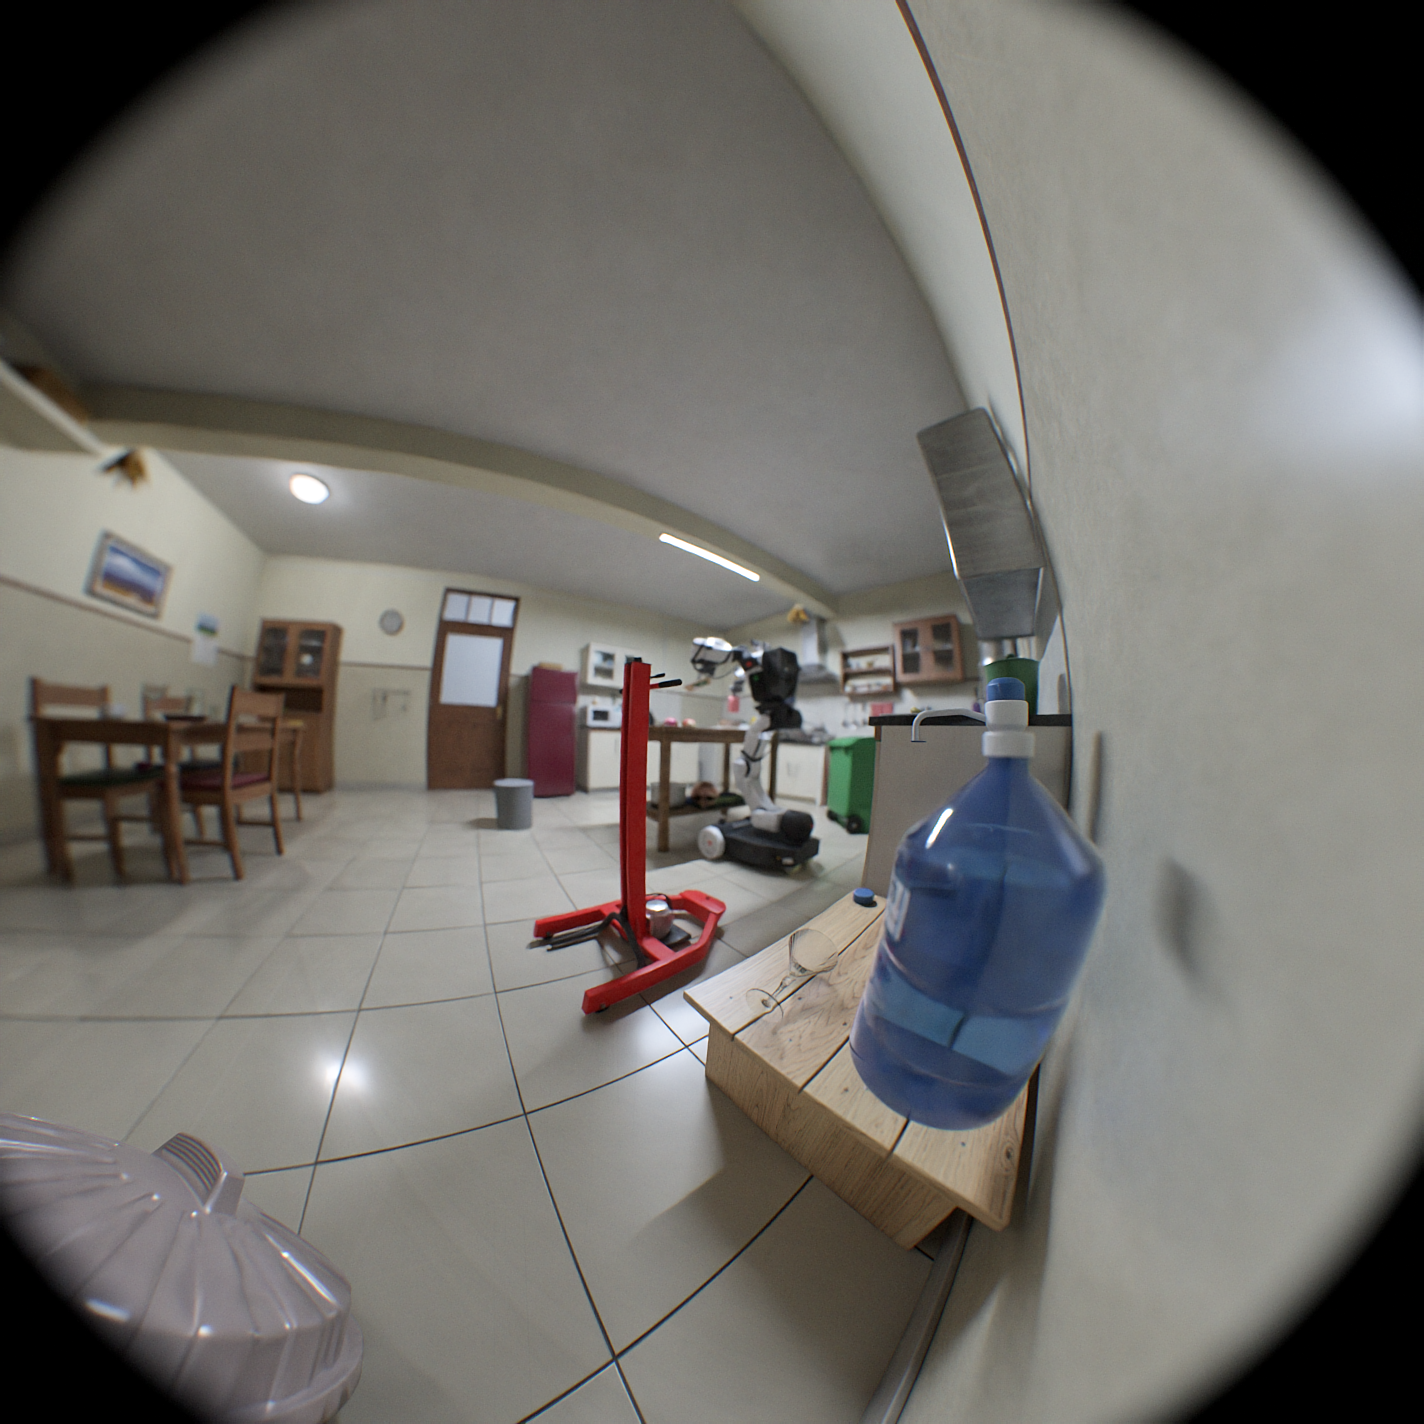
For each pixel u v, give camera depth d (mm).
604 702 4514
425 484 1631
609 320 777
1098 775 290
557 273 523
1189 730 93
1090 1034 122
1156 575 111
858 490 1904
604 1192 216
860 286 532
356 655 2495
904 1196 137
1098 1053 98
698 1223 178
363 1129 179
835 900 1352
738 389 1198
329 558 2102
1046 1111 117
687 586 4021
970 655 2611
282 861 856
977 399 578
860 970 506
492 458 1449
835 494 2009
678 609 4855
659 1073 488
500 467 1493
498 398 1107
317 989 400
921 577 2986
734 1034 382
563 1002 683
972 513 631
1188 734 94
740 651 1851
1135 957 108
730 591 4118
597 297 657
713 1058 472
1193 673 86
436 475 1354
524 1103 355
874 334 728
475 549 2733
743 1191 227
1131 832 170
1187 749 95
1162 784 125
